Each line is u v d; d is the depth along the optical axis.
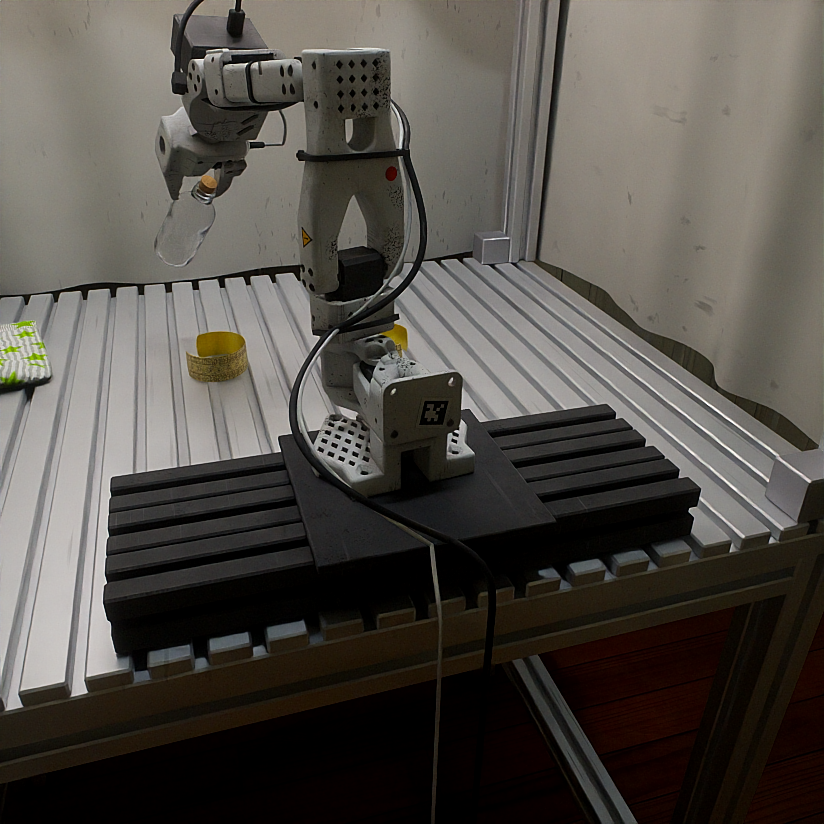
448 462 0.486
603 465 0.521
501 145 1.021
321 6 0.871
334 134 0.437
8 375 0.682
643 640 1.530
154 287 0.933
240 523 0.459
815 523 0.540
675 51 0.732
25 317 0.844
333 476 0.407
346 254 0.488
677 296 0.794
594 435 0.560
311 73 0.425
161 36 0.832
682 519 0.509
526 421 0.573
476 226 1.068
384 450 0.461
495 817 1.197
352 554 0.426
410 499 0.473
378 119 0.451
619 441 0.549
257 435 0.629
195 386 0.703
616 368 0.749
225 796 1.222
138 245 0.921
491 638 0.422
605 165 0.900
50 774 1.251
